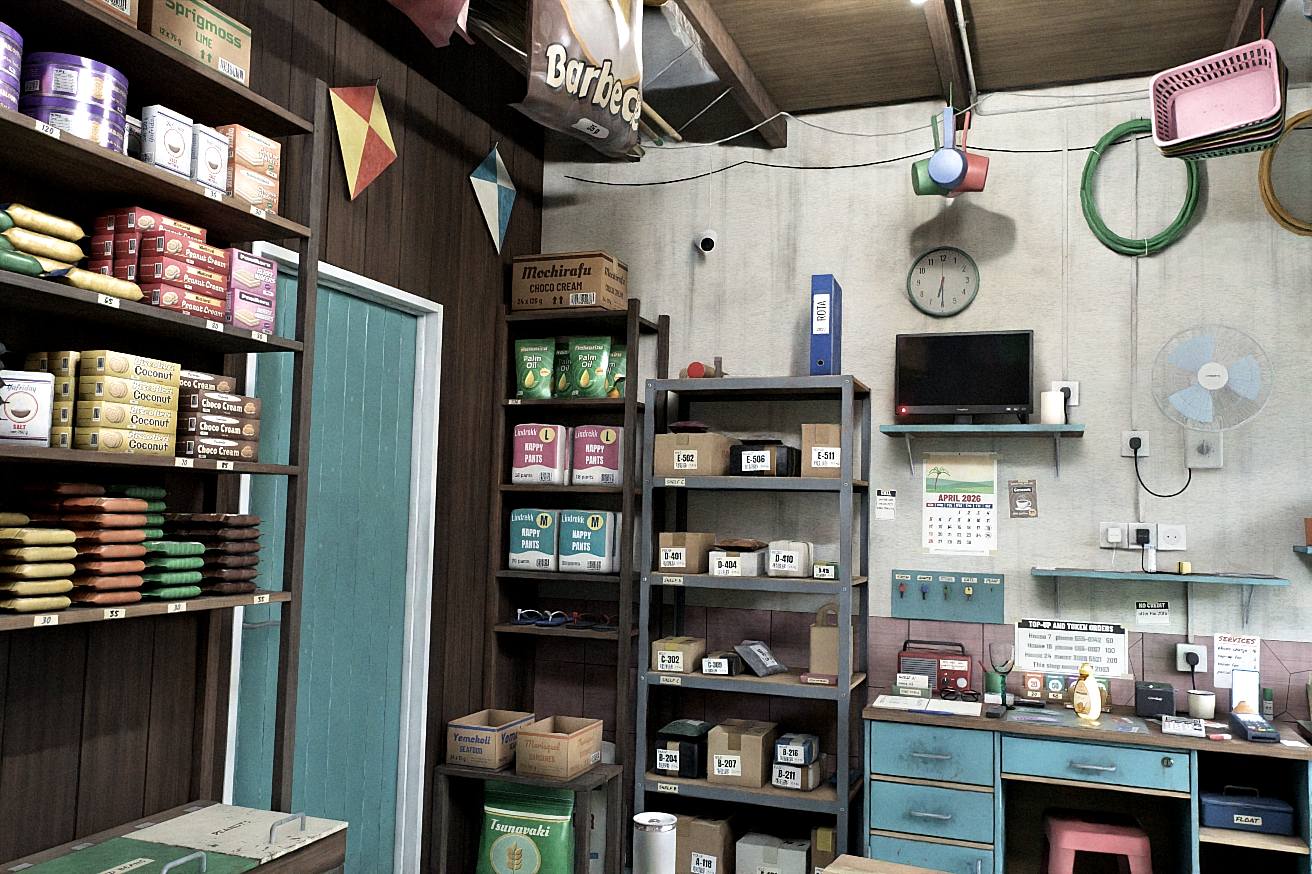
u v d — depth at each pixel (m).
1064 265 3.683
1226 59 2.965
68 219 2.301
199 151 2.305
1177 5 3.108
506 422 4.134
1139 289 3.607
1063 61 3.497
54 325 2.268
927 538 3.783
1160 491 3.539
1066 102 3.724
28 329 2.210
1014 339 3.594
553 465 3.976
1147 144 3.633
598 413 4.253
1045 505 3.659
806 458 3.587
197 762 2.613
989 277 3.780
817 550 3.920
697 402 4.125
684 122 4.241
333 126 3.142
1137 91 3.362
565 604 4.255
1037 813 3.582
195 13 2.301
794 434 3.982
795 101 3.882
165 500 2.547
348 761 3.332
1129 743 3.051
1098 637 3.568
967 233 3.818
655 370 4.196
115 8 2.104
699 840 3.633
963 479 3.755
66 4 1.988
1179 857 3.267
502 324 4.036
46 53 2.034
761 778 3.588
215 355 2.698
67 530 2.010
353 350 3.355
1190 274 3.557
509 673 4.157
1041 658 3.624
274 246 2.902
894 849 3.251
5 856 2.166
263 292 2.497
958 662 3.603
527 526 3.989
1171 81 3.067
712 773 3.635
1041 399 3.514
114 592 2.108
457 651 3.795
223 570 2.387
